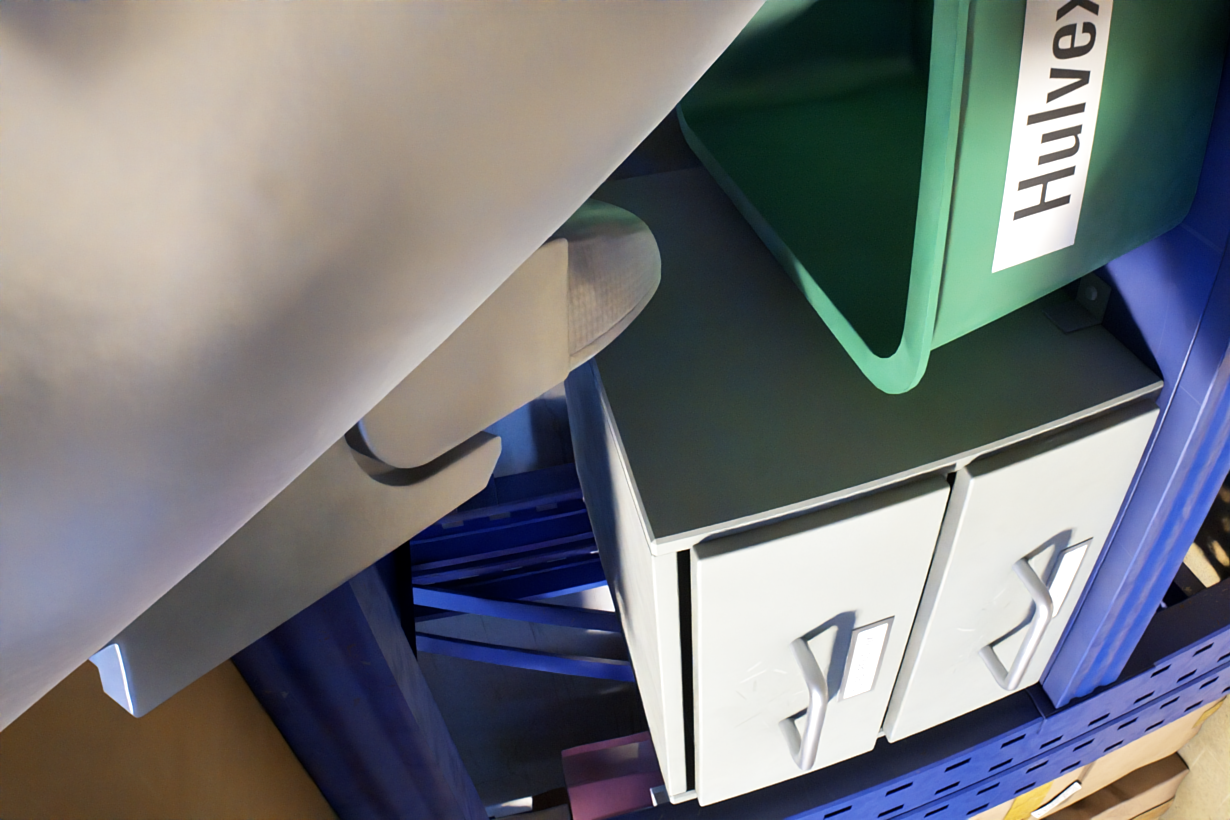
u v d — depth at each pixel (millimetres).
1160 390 418
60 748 171
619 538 486
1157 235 386
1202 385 390
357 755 328
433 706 376
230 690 273
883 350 363
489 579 864
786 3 614
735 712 424
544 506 930
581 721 1173
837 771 515
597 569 880
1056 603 477
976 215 317
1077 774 710
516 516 829
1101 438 401
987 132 303
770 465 388
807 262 436
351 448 58
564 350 78
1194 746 821
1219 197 369
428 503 61
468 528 820
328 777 331
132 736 200
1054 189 330
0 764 152
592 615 681
